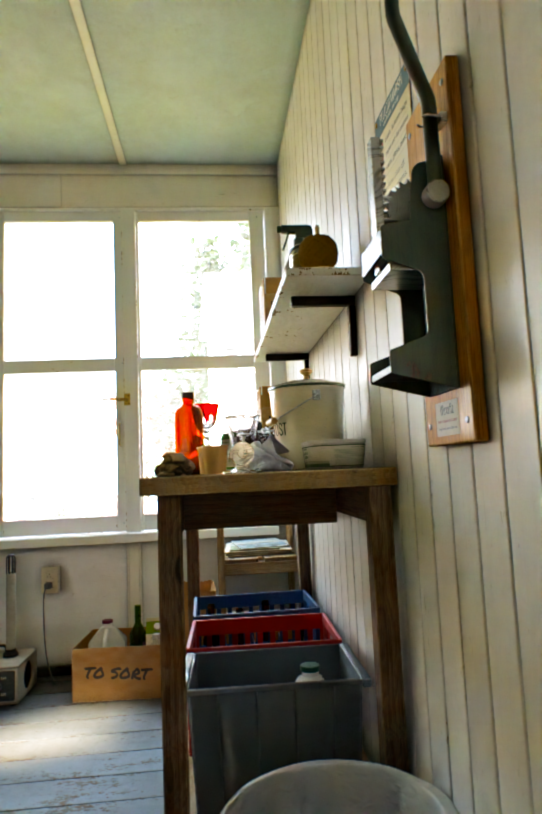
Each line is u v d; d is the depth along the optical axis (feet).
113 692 7.736
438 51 3.017
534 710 2.305
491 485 2.600
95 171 9.617
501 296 2.457
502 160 2.411
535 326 2.202
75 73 7.458
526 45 2.202
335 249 4.553
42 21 6.588
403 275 2.854
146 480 3.745
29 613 8.884
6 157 9.318
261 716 4.044
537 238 2.170
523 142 2.243
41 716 7.319
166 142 9.094
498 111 2.430
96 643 8.375
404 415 3.741
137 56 7.203
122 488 9.265
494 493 2.574
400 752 3.771
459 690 3.025
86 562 9.036
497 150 2.449
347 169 5.012
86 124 8.544
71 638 8.899
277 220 9.849
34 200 9.515
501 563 2.531
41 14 6.489
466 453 2.842
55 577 8.812
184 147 9.253
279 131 8.928
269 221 9.834
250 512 5.021
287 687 4.046
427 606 3.447
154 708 7.412
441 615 3.235
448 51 2.896
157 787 5.543
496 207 2.474
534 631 2.287
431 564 3.359
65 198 9.566
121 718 7.153
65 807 5.271
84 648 8.280
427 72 3.175
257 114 8.477
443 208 2.803
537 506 2.235
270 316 5.491
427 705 3.506
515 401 2.373
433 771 3.435
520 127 2.261
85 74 7.485
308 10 6.571
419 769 3.680
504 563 2.504
